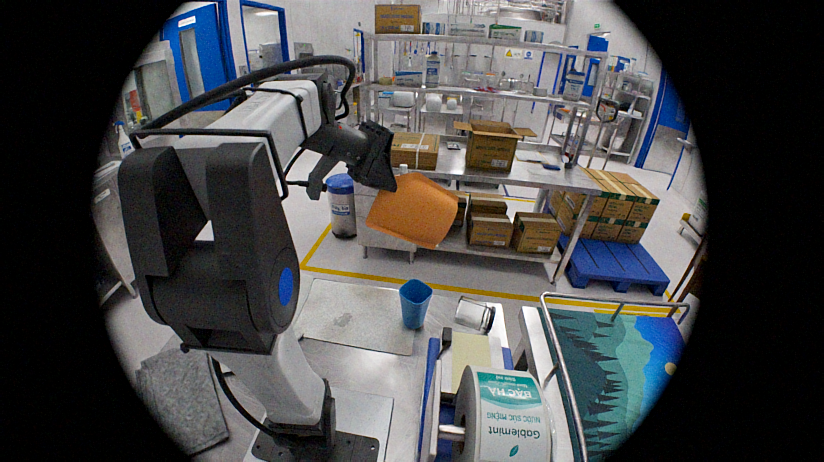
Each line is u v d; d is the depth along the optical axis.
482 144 1.601
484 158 1.643
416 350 0.571
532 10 7.290
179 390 0.443
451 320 0.639
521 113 5.046
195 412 0.414
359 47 10.380
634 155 4.565
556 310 0.665
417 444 0.360
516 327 1.640
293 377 0.250
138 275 0.145
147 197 0.134
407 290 0.610
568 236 2.244
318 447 0.331
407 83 1.866
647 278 1.794
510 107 5.027
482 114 4.736
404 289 0.599
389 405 0.458
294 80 0.301
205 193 0.170
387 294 0.700
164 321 0.160
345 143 0.405
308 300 0.675
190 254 0.160
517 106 4.994
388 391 0.495
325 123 0.337
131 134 0.142
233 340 0.185
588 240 2.203
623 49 4.745
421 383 0.509
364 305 0.667
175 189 0.151
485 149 1.614
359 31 6.928
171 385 0.448
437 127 5.019
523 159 1.876
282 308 0.177
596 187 1.522
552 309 0.668
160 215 0.140
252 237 0.142
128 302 1.640
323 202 2.966
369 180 0.457
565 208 2.287
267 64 4.285
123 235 1.530
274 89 0.244
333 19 5.292
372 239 2.008
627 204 1.998
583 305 1.785
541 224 1.869
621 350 0.557
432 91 1.746
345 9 5.795
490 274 2.050
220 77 2.938
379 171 0.478
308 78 0.291
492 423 0.216
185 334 0.168
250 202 0.137
